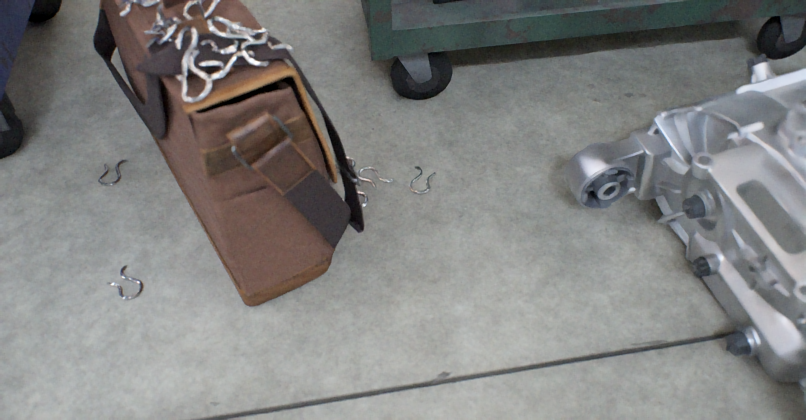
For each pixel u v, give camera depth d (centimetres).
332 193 79.3
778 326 77.5
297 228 81.7
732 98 79.5
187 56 66.8
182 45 67.9
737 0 106.2
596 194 89.8
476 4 110.8
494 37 103.1
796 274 63.7
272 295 87.1
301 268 86.9
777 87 81.3
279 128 71.1
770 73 84.0
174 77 68.3
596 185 89.4
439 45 102.4
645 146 87.8
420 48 102.2
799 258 64.7
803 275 63.5
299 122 72.1
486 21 100.9
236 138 67.1
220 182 71.8
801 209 68.3
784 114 73.3
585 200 89.6
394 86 111.6
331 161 78.0
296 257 85.0
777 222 71.3
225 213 74.4
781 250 65.4
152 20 75.0
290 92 69.6
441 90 113.5
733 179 71.0
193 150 72.5
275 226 79.4
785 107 76.2
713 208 81.9
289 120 71.3
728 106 77.9
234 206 74.4
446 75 111.2
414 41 101.2
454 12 109.3
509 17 101.4
